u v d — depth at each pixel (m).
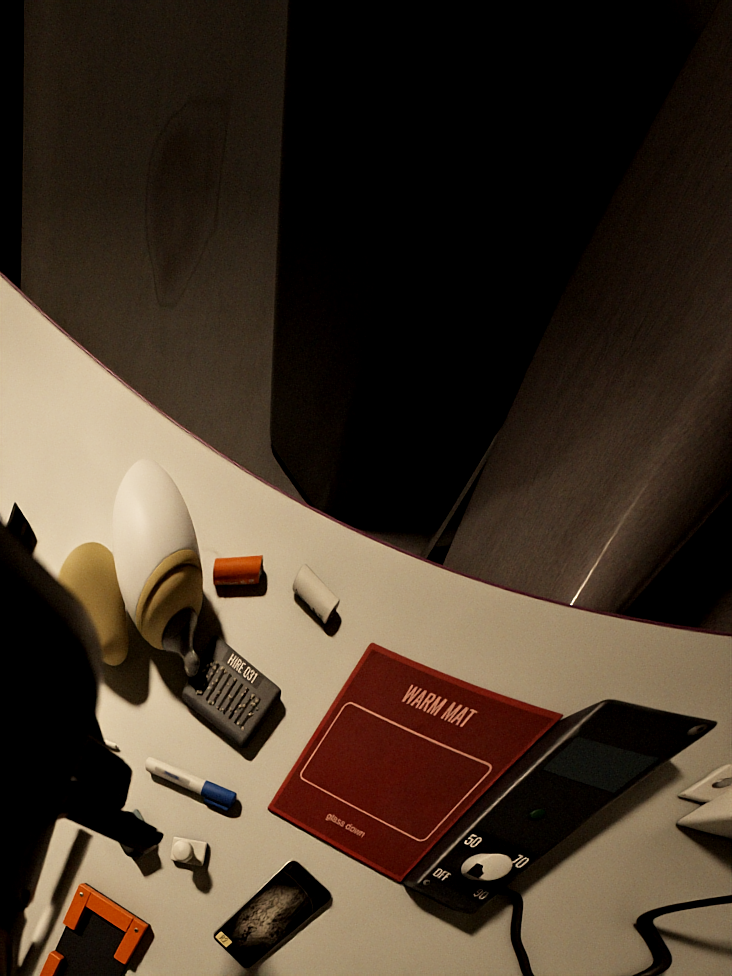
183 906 0.401
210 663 0.309
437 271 0.632
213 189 0.866
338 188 0.615
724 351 0.302
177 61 0.860
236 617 0.312
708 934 0.287
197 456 0.298
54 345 0.313
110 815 0.157
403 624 0.283
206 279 0.885
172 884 0.397
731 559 0.456
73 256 0.945
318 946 0.366
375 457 0.809
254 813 0.349
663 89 0.738
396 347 0.662
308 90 0.607
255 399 0.890
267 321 0.867
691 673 0.258
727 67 0.418
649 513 0.312
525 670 0.272
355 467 0.787
